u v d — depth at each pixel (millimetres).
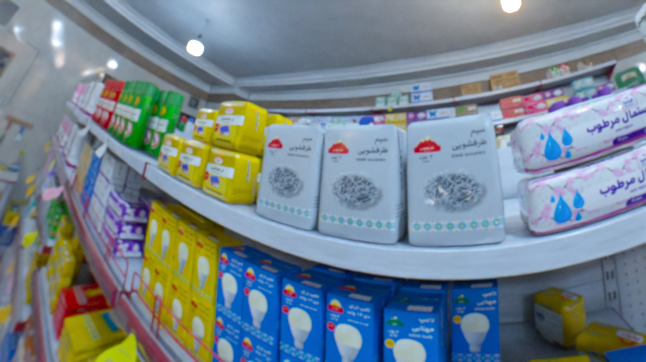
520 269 132
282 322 145
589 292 216
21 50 1105
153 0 2241
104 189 356
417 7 2293
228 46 3022
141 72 2841
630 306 155
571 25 2567
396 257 175
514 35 2712
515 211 294
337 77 3412
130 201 350
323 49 2957
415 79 3318
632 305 154
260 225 228
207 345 114
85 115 709
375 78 3298
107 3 2078
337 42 2813
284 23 2527
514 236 175
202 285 184
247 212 255
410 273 160
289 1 2235
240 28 2638
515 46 2781
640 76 2131
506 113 2331
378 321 146
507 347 168
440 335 123
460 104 2733
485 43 2841
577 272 258
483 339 126
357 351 114
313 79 3525
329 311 154
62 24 1697
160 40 2804
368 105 3345
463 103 2705
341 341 125
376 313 151
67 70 1656
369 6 2285
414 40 2762
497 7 2292
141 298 148
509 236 179
